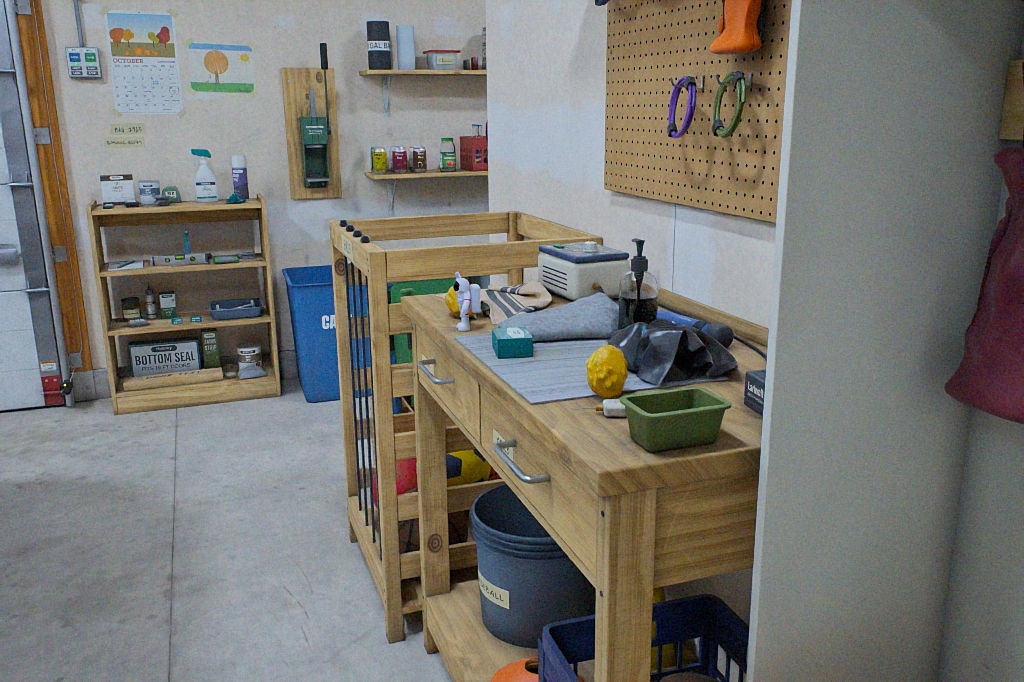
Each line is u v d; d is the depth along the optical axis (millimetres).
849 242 1019
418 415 2026
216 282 4206
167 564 2635
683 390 1154
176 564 2634
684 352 1378
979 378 1028
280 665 2155
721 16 1510
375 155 4118
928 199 1042
